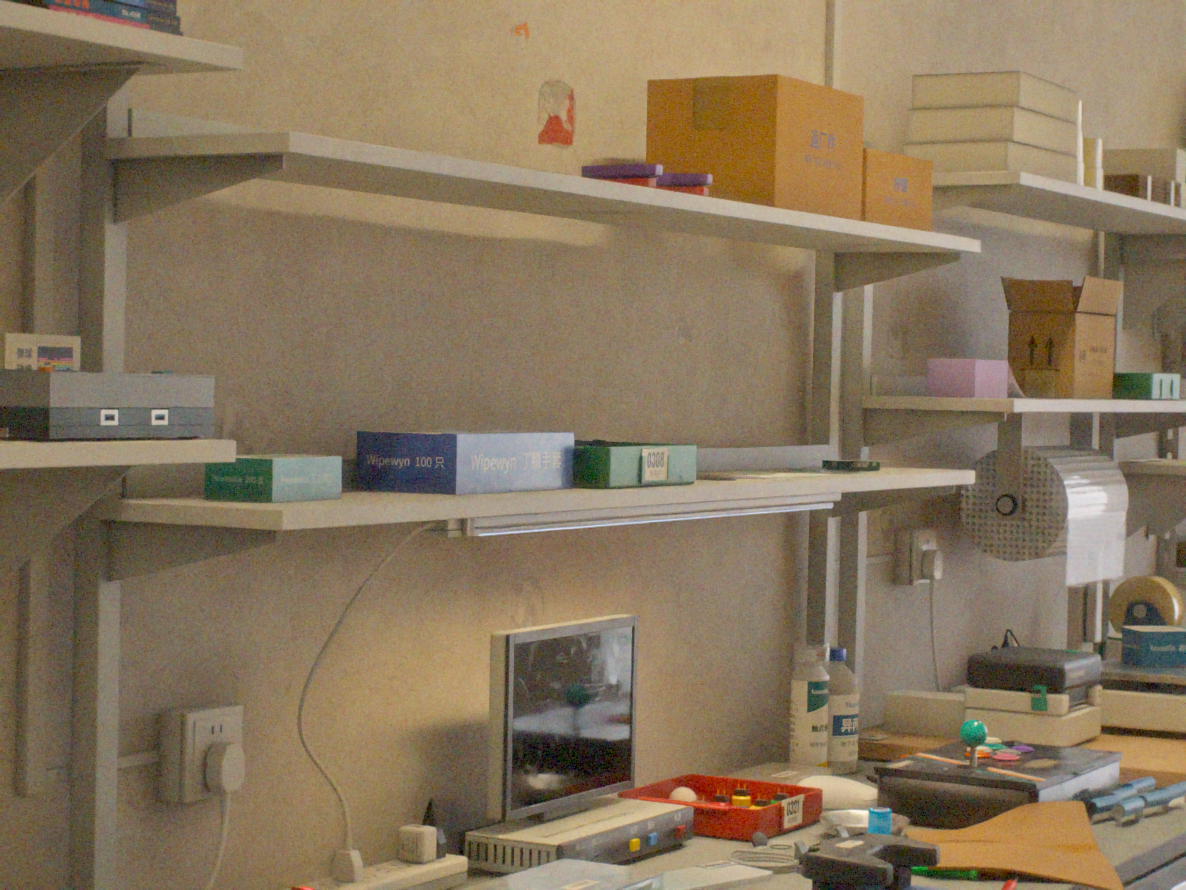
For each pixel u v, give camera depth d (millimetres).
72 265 2279
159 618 2399
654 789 3114
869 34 3774
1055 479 3897
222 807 2415
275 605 2556
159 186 2227
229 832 2502
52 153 2082
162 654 2405
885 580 3892
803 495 3090
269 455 2314
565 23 3011
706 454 3253
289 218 2555
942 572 4091
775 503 3022
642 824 2815
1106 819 3159
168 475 2327
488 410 2891
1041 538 3910
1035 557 3916
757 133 2990
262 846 2550
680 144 3041
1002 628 4334
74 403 1923
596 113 3082
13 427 1918
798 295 3591
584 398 3079
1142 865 2943
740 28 3408
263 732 2545
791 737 3425
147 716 2389
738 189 3004
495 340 2899
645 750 3242
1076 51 4563
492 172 2410
